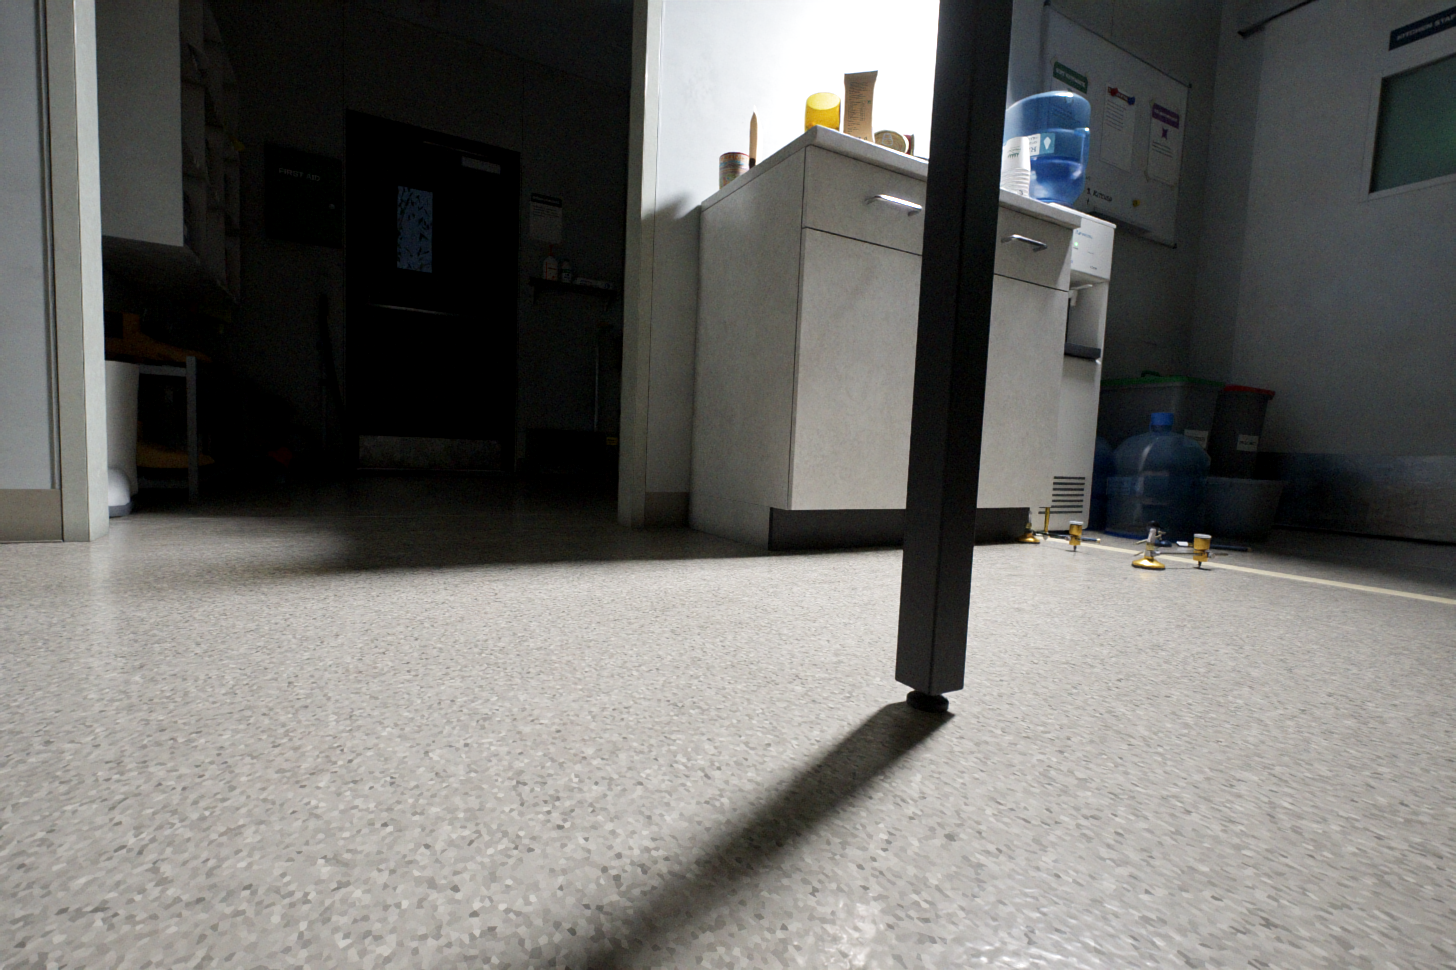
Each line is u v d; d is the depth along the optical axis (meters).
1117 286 2.734
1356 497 2.486
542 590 0.997
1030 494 1.795
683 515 1.844
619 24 3.854
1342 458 2.522
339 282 3.854
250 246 3.637
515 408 4.402
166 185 1.846
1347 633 0.945
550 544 1.440
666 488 1.813
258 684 0.585
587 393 4.632
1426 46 2.325
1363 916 0.341
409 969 0.281
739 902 0.331
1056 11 2.391
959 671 0.590
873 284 1.466
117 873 0.333
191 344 3.319
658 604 0.941
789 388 1.415
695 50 1.743
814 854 0.373
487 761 0.464
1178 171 2.855
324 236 3.672
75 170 1.186
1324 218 2.571
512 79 4.215
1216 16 2.915
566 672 0.649
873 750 0.507
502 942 0.298
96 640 0.683
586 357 4.606
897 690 0.639
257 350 3.693
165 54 1.821
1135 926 0.326
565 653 0.707
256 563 1.105
